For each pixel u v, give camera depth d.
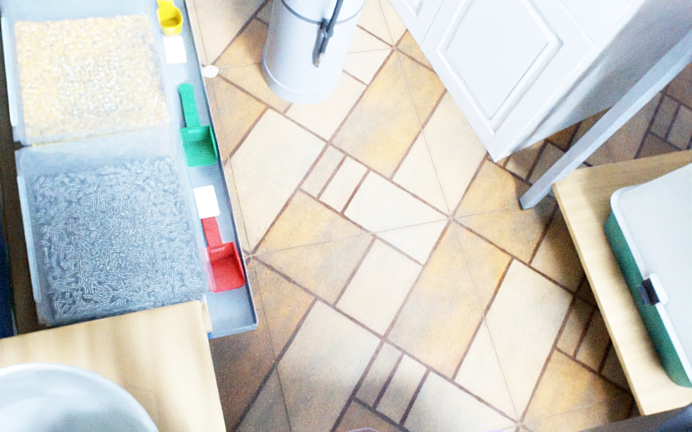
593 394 1.707
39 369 0.349
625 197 1.572
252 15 1.944
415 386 1.635
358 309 1.680
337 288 1.690
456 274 1.761
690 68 2.165
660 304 1.501
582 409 1.688
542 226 1.858
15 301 1.042
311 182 1.784
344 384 1.607
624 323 1.604
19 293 1.047
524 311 1.757
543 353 1.724
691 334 1.458
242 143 1.790
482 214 1.839
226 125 1.801
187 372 0.698
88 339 0.693
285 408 1.563
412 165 1.856
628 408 1.710
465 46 1.817
